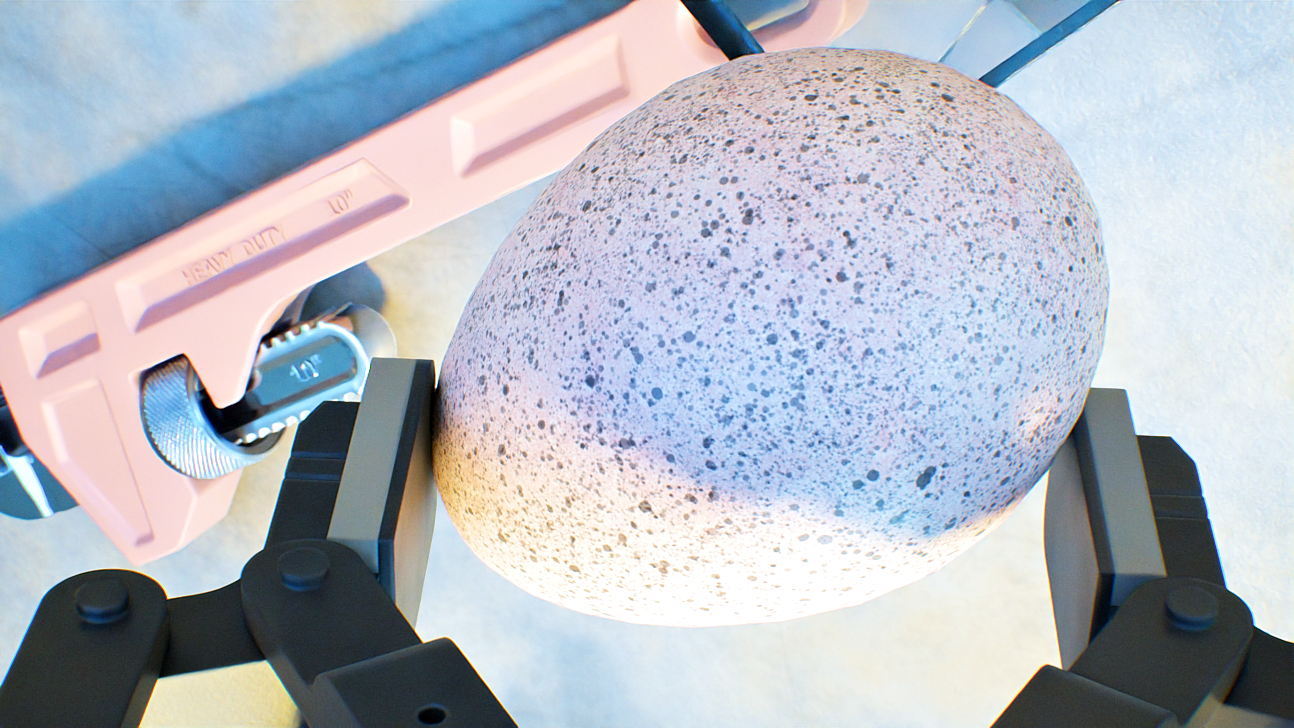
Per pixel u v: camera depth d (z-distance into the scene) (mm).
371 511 260
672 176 260
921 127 259
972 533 269
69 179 578
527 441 267
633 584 271
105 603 242
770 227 253
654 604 274
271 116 544
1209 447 487
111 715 231
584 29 482
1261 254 463
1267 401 477
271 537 263
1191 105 454
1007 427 260
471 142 505
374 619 244
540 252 269
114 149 567
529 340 267
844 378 252
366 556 257
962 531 267
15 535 646
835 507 258
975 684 539
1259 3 440
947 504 261
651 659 575
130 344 564
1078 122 465
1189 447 489
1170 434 489
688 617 276
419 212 514
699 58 472
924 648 540
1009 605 525
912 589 534
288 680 240
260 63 538
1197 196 462
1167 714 227
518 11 504
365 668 230
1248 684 246
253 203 532
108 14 549
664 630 569
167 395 561
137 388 569
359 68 528
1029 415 261
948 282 253
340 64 529
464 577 587
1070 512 275
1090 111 463
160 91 554
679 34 472
